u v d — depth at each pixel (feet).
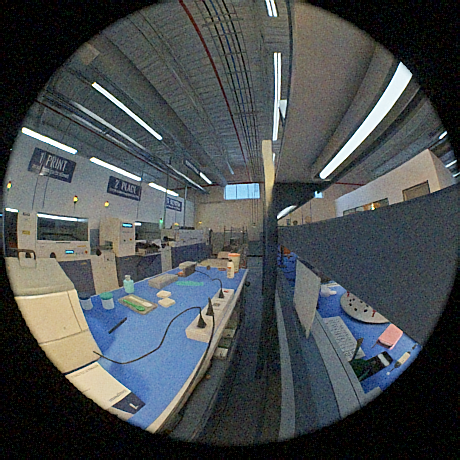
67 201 4.667
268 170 2.507
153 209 13.819
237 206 23.291
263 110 10.385
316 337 0.586
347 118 0.654
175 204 17.998
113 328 0.973
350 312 1.166
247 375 2.189
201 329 1.320
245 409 0.919
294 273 3.707
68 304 0.411
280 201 2.480
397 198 6.321
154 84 6.346
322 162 1.334
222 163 20.351
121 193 9.514
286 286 1.569
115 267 6.357
